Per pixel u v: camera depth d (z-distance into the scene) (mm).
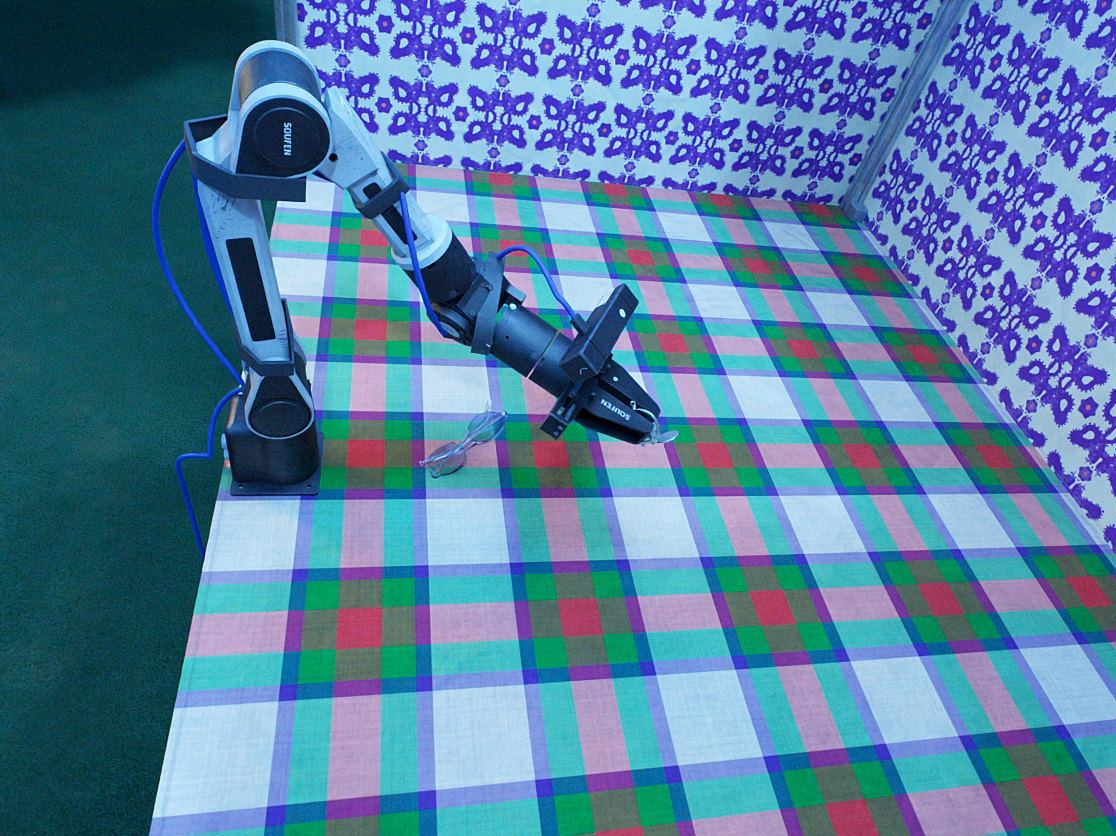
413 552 772
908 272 1363
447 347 1002
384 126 1264
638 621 766
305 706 645
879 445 1029
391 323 1014
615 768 658
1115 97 978
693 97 1309
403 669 685
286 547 749
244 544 742
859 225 1483
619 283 1184
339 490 809
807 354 1146
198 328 721
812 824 656
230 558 729
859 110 1376
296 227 1126
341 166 561
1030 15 1111
